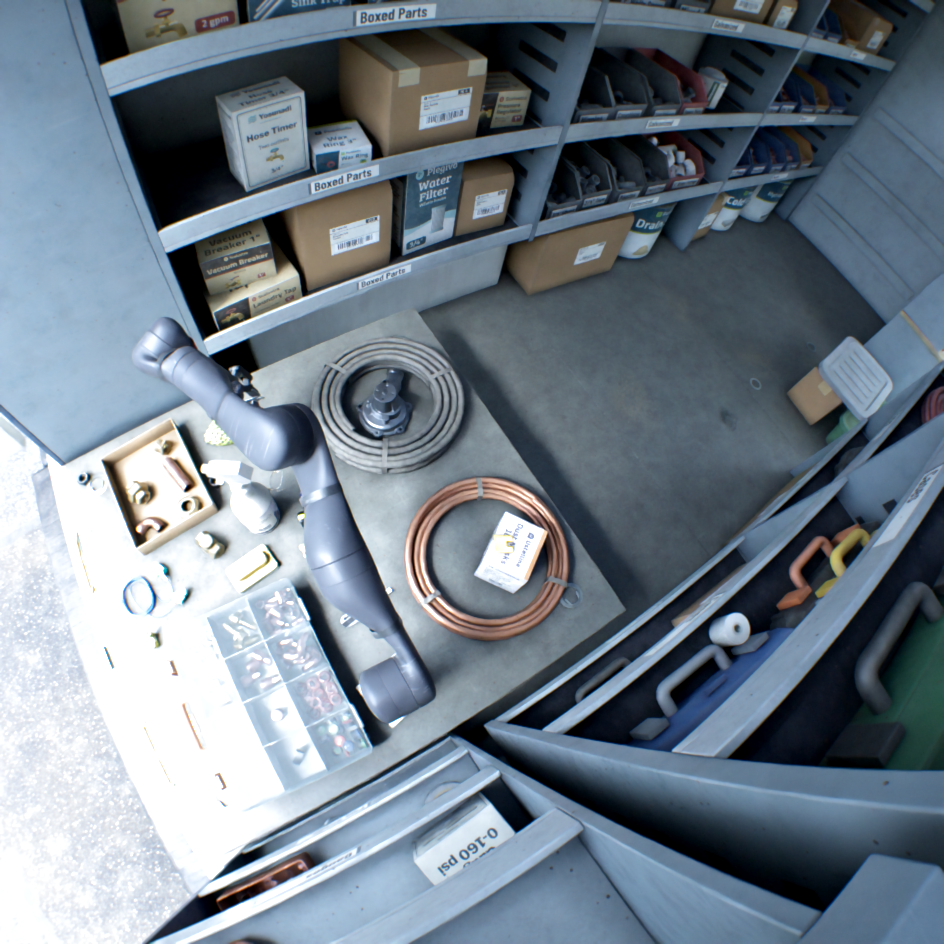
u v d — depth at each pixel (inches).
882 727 10.65
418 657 29.62
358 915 19.83
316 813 38.16
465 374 66.20
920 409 39.44
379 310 64.42
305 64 38.96
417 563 44.35
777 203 97.77
